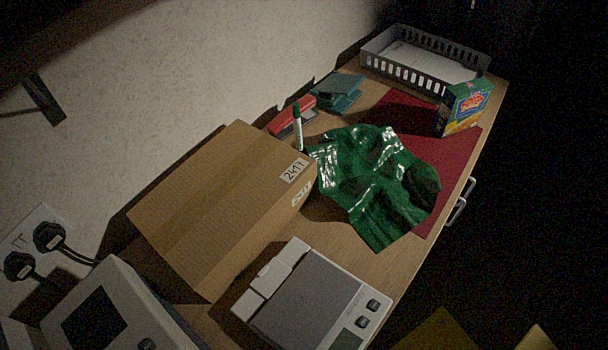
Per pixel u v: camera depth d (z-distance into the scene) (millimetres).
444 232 1301
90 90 370
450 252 1237
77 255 445
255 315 437
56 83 322
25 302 396
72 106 357
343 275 460
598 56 1116
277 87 724
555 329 945
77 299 335
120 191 498
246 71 614
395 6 1007
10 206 328
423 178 569
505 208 1347
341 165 628
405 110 737
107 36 351
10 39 135
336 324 418
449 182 592
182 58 474
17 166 319
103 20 159
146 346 298
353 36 884
